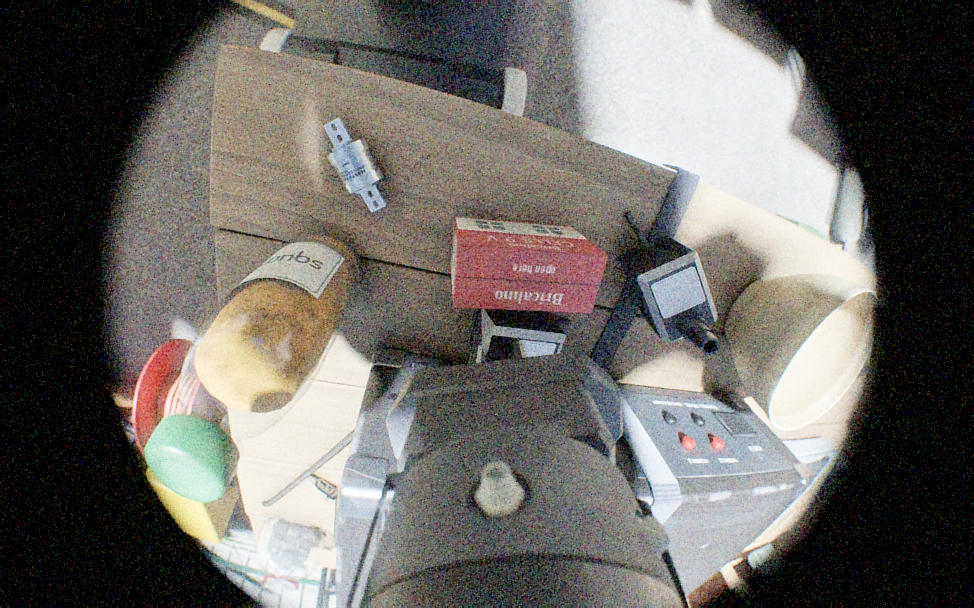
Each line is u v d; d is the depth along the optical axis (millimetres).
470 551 65
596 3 808
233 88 211
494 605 53
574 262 220
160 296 994
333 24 633
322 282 194
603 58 872
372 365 286
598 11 817
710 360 384
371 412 239
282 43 625
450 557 65
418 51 679
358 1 620
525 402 146
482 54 697
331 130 219
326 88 221
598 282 229
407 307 303
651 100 935
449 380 168
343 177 226
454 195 265
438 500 82
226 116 218
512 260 214
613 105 931
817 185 1121
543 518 72
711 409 360
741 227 311
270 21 724
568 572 59
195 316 1042
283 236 261
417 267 288
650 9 824
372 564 82
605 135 965
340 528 200
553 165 265
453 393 161
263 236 261
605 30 840
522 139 253
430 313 308
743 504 263
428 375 176
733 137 1009
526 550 64
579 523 72
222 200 242
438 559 66
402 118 237
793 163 1071
